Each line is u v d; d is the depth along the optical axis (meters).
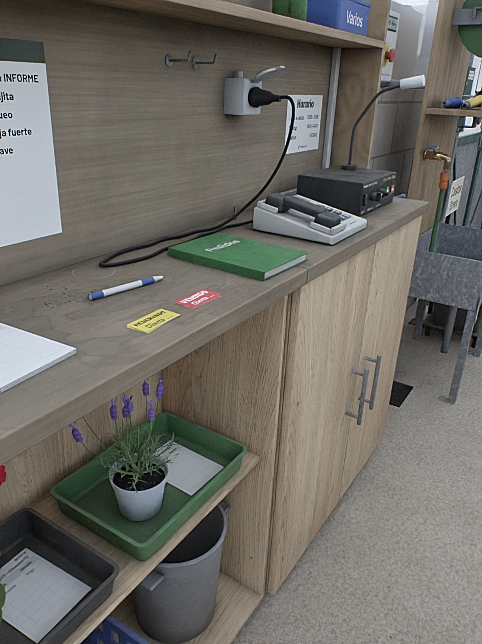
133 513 0.941
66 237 0.896
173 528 0.920
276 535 1.225
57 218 0.870
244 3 1.139
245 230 1.180
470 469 1.859
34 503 0.990
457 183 2.686
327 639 1.267
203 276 0.890
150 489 0.914
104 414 1.100
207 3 0.841
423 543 1.547
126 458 0.956
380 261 1.349
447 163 2.032
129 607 1.245
